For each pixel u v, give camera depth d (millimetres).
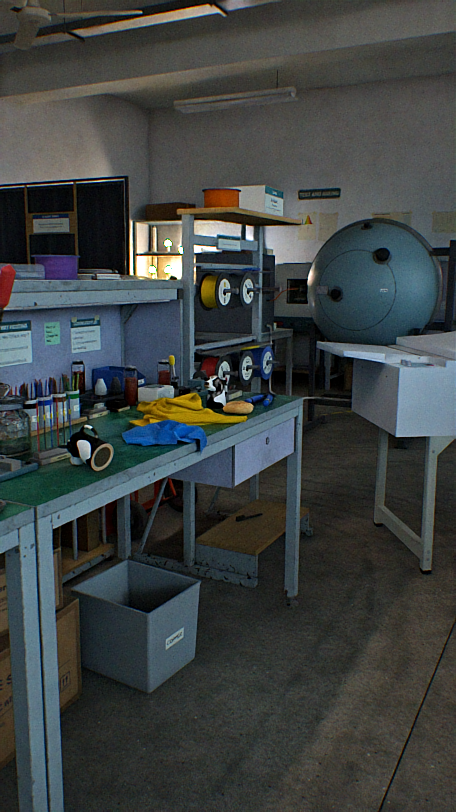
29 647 1289
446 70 6846
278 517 3098
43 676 1336
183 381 2701
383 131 7318
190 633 2164
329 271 5039
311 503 3729
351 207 7601
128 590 2332
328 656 2228
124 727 1871
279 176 7919
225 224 8295
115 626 2037
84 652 2136
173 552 3056
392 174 7346
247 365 2926
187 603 2122
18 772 1345
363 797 1625
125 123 8170
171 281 2522
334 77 7113
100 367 2618
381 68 6795
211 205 2596
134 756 1758
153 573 2265
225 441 1936
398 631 2388
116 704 1971
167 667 2081
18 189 6094
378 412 2921
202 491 3923
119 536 2882
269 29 5172
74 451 1514
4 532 1205
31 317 2270
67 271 2142
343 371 7668
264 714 1930
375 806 1598
